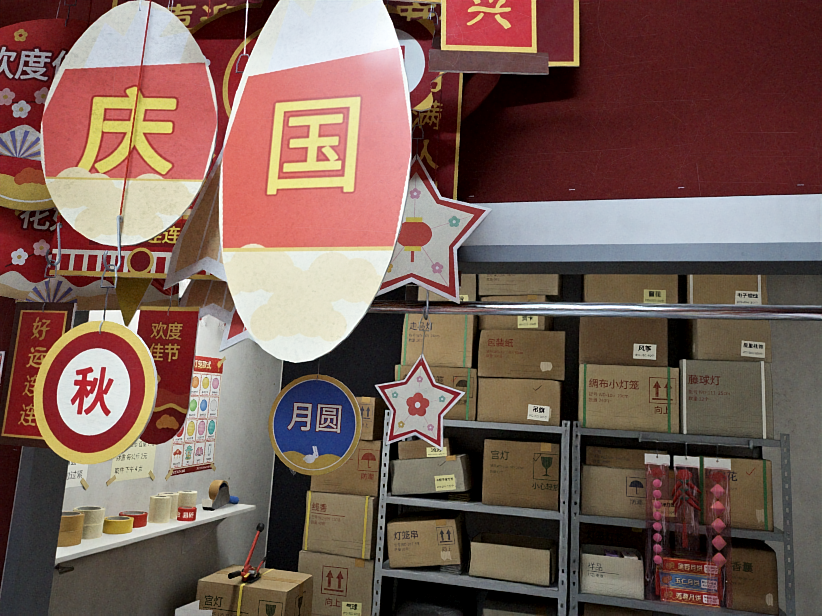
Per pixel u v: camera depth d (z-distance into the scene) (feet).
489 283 10.746
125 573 8.440
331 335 1.929
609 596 9.286
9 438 2.876
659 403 9.569
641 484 9.462
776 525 10.162
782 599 9.975
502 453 10.093
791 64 3.709
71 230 3.507
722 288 9.790
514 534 11.140
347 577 10.471
